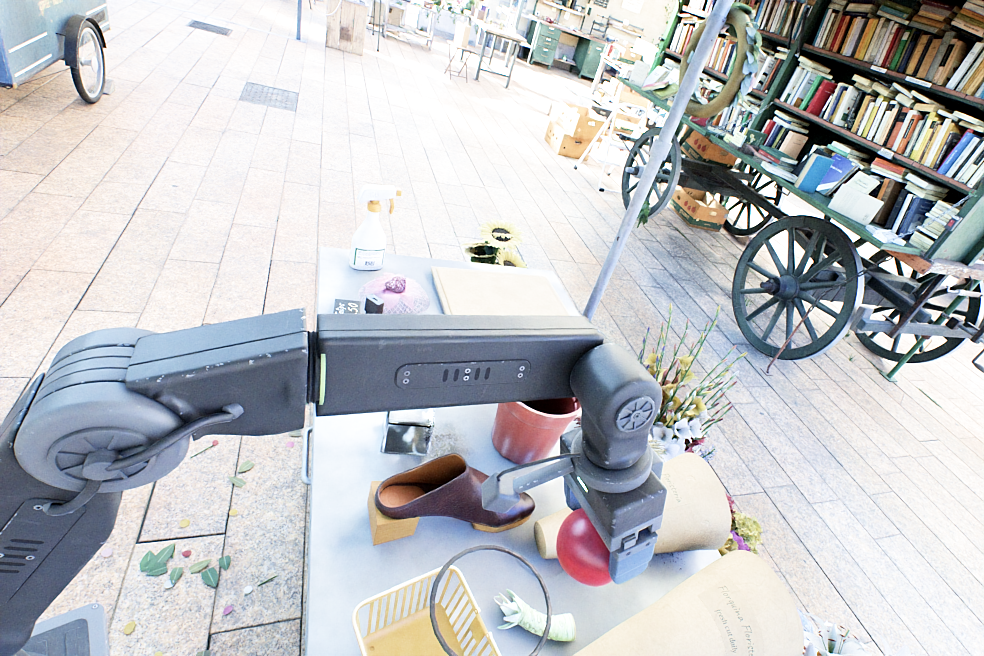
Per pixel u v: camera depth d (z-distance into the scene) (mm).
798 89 3319
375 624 662
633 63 9693
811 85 3188
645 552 450
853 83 3261
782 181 2909
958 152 2441
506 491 418
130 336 305
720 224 5366
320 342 316
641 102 6435
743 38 1307
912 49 2682
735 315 3700
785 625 687
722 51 3956
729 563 755
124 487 300
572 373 407
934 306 3698
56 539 316
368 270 1304
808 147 3531
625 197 5092
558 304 1422
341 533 743
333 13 6522
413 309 1231
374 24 8231
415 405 371
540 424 864
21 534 304
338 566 705
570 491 508
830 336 3026
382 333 337
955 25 2506
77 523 316
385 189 1204
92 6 3538
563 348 401
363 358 334
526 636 707
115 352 292
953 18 2573
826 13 3151
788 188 2870
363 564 718
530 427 876
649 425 397
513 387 401
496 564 777
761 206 4341
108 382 276
